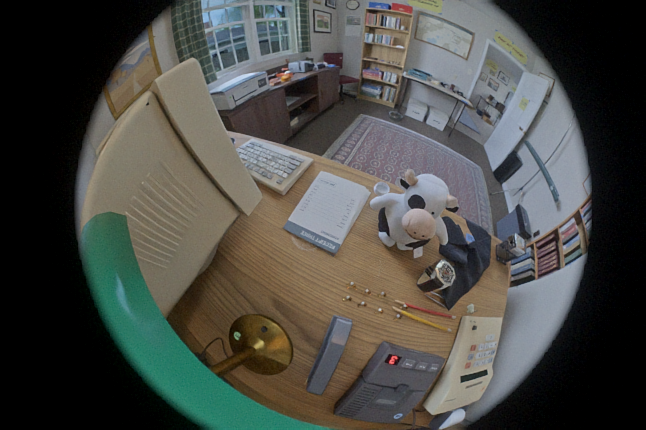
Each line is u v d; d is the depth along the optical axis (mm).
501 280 247
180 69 61
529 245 603
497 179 1499
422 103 2087
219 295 252
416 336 217
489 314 203
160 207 115
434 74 1634
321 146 1650
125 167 52
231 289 264
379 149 1639
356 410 100
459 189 1377
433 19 758
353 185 408
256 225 349
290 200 388
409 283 282
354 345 218
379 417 81
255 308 249
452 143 1890
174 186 131
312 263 308
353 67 2228
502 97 2414
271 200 388
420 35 1151
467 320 198
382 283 285
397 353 173
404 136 1827
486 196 1346
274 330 218
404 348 189
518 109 837
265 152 449
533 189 780
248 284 275
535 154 642
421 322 233
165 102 69
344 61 2177
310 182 419
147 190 92
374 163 1512
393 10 840
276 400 125
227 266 291
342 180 416
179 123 100
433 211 201
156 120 74
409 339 215
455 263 294
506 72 1482
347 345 218
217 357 165
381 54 1774
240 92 790
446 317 230
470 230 338
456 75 1402
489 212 1223
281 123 1317
